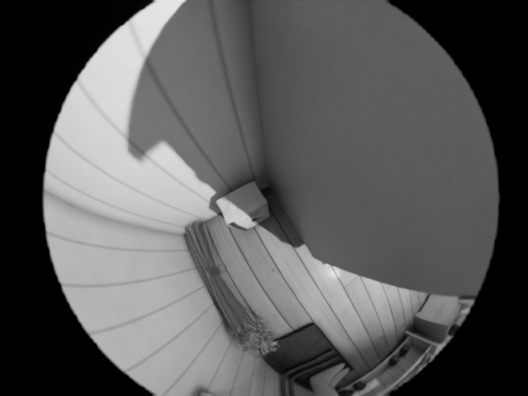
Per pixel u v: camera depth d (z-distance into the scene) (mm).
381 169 82
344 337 391
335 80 70
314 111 118
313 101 109
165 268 357
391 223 90
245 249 606
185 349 149
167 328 170
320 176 182
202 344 222
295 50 72
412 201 61
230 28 67
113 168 127
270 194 697
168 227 468
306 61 76
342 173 134
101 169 100
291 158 241
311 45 56
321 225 265
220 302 416
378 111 57
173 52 62
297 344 404
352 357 291
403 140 51
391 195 81
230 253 599
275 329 454
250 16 53
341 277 542
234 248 608
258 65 136
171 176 275
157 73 76
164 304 237
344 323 435
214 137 264
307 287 536
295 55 78
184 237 626
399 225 80
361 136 85
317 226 290
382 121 59
